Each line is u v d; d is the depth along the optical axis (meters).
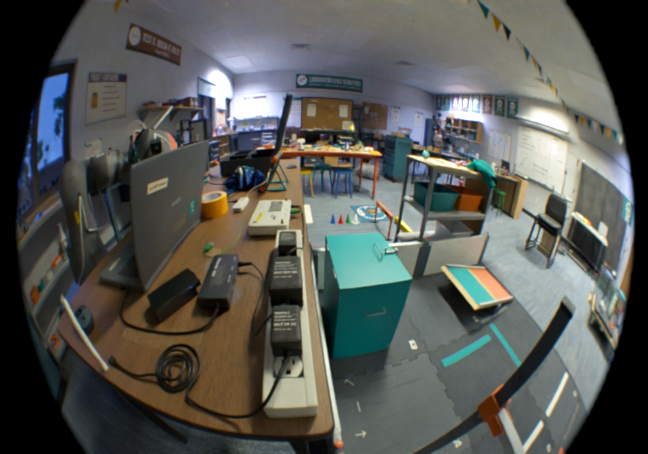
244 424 0.151
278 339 0.193
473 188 1.744
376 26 2.684
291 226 0.566
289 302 0.264
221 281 0.319
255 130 6.133
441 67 3.833
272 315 0.222
